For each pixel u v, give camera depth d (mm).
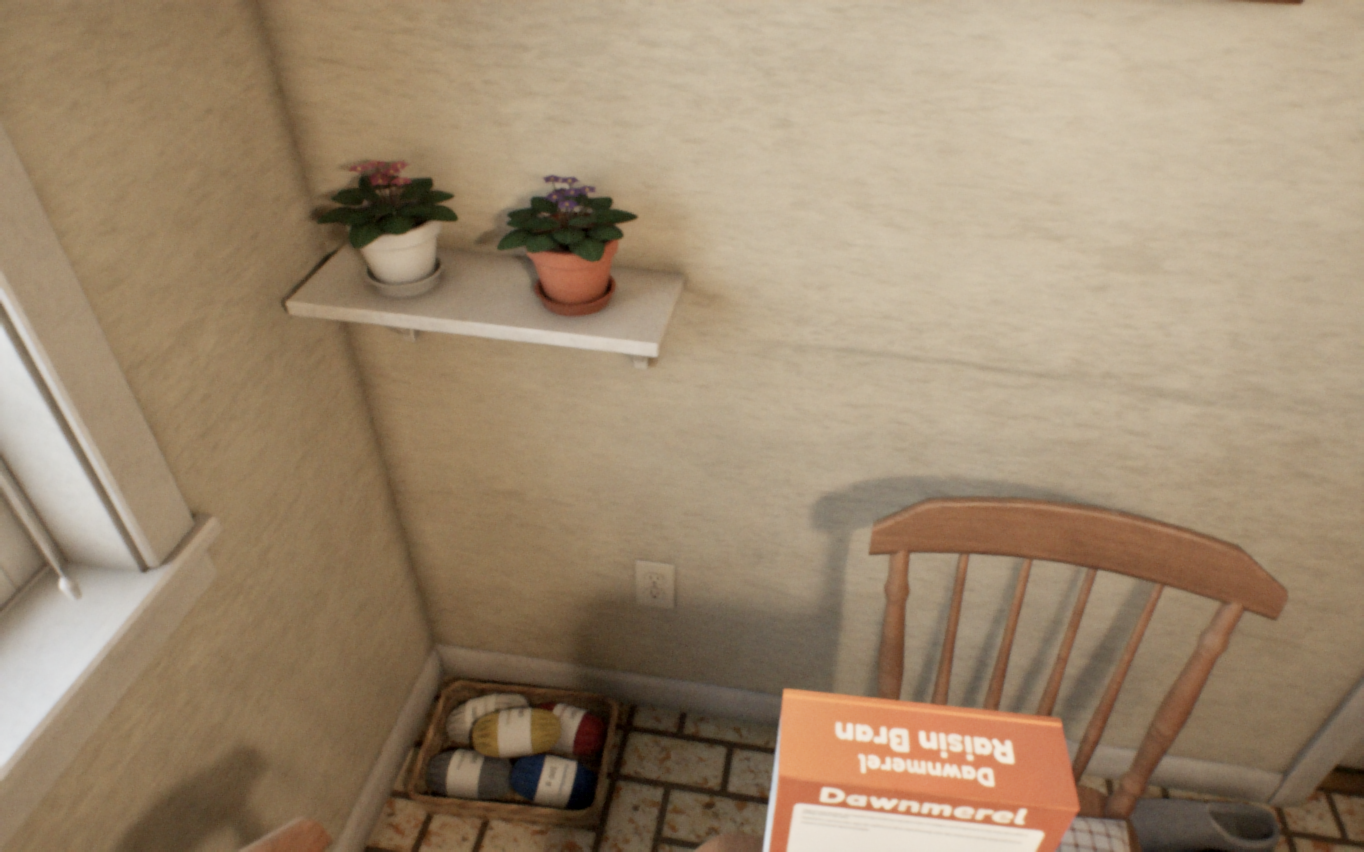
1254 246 1024
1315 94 916
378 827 1574
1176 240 1033
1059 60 934
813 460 1326
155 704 999
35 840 856
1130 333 1116
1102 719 1105
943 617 1496
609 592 1591
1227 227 1015
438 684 1785
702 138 1046
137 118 873
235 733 1153
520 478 1446
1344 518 1242
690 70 999
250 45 1022
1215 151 966
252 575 1148
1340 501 1225
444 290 1109
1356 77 900
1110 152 984
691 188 1087
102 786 934
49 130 778
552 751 1688
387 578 1532
